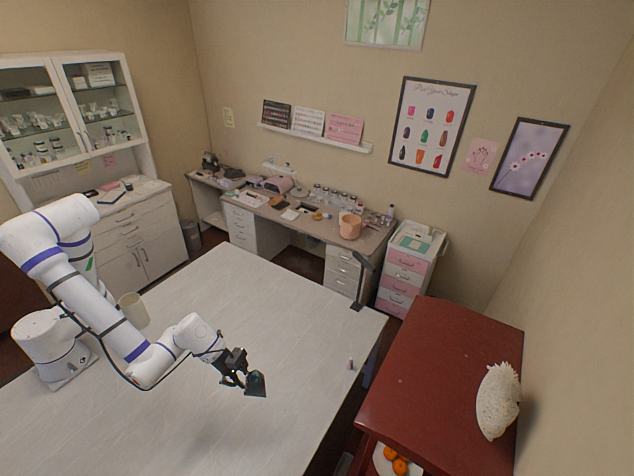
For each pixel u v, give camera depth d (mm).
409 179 2416
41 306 2492
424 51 1947
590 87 1641
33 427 1239
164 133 2888
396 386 1125
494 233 2281
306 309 1801
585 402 699
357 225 2284
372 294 2889
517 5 1631
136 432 1242
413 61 2006
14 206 2133
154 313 1724
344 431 1977
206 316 1725
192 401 1350
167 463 1163
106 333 994
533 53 1691
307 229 2454
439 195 2355
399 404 1062
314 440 1250
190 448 1206
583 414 688
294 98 2589
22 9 1851
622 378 609
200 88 3050
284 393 1398
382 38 2025
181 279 1949
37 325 1273
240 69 2724
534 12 1611
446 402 1070
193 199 3445
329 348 1598
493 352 1242
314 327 1700
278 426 1286
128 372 1007
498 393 885
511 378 888
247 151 3171
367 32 2053
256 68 2636
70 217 1023
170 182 3121
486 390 942
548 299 1201
